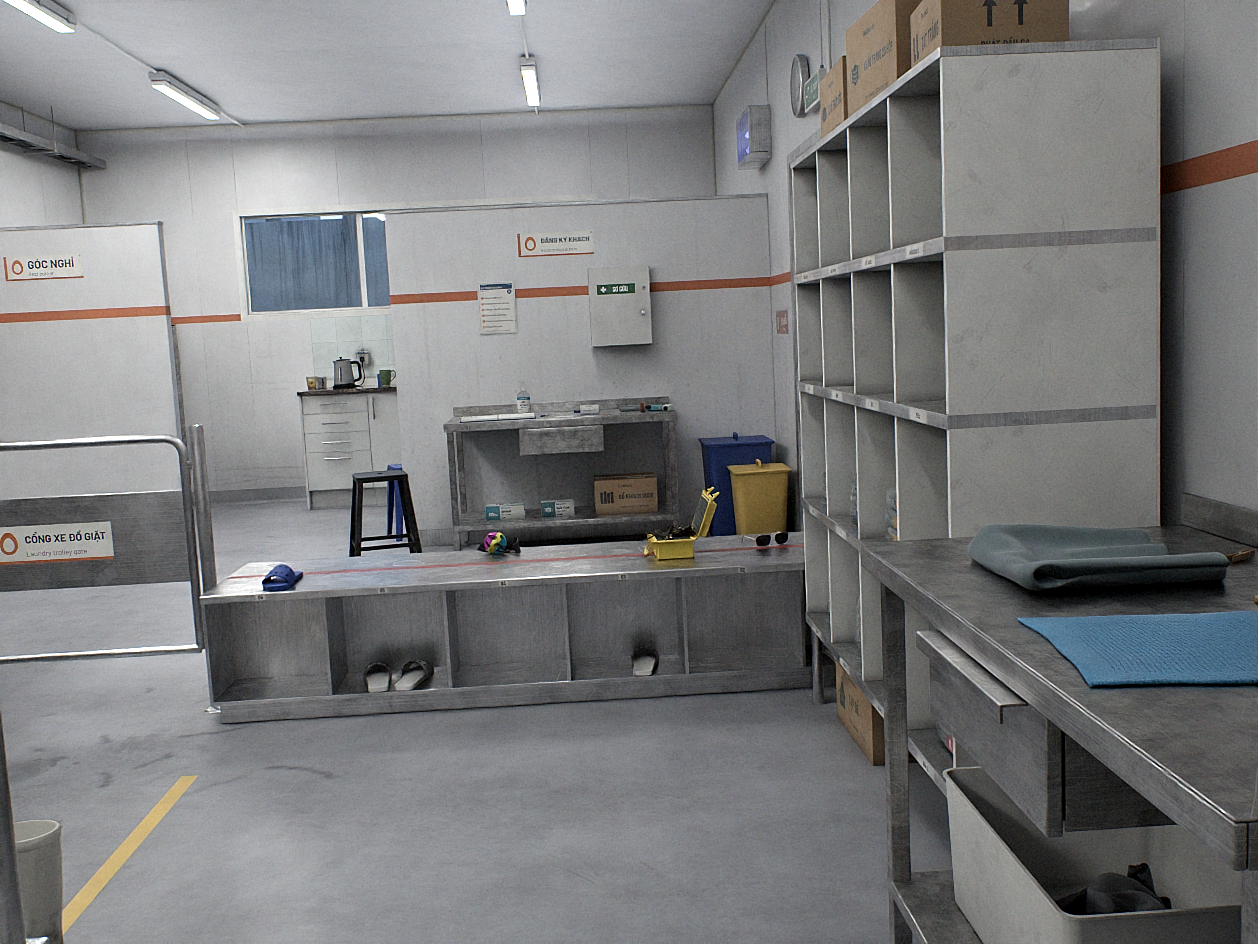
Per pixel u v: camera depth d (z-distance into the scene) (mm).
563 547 4617
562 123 9710
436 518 7457
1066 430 2380
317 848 3074
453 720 4048
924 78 2491
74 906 2815
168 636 5442
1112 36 2647
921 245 2473
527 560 4386
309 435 9279
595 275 7186
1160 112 2452
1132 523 2407
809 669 4173
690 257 7349
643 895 2732
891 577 2055
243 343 9791
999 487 2387
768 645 4446
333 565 4478
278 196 9674
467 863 2943
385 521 8590
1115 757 1204
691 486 7506
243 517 9147
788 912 2620
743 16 7025
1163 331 2489
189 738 3996
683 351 7411
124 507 4213
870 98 3061
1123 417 2382
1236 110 2175
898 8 2834
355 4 6379
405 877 2883
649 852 2954
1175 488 2474
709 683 4199
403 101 9034
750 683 4205
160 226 7231
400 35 7074
